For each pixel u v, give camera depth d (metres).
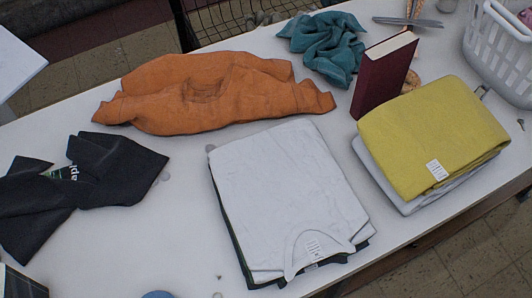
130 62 2.357
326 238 0.874
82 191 0.945
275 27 1.271
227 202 0.905
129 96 1.069
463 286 1.687
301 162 0.964
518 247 1.775
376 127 0.940
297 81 1.156
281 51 1.216
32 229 0.908
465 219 1.618
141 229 0.923
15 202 0.942
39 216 0.929
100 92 1.134
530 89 1.024
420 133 0.920
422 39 1.255
